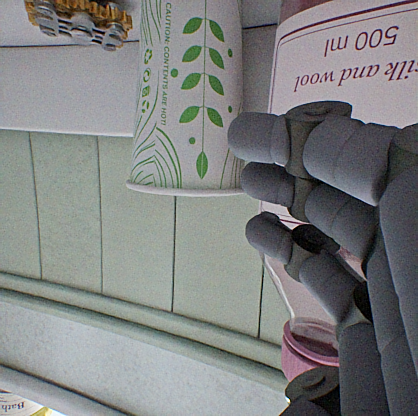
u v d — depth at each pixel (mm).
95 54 254
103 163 308
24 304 372
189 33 140
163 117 145
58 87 276
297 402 59
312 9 112
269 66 202
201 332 289
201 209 273
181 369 332
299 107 58
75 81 267
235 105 156
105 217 320
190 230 282
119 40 200
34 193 355
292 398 62
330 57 110
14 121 304
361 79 107
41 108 288
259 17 191
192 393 331
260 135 58
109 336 367
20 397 453
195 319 298
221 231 269
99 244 331
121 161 299
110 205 315
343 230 57
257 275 263
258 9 182
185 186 147
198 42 141
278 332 265
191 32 140
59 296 360
